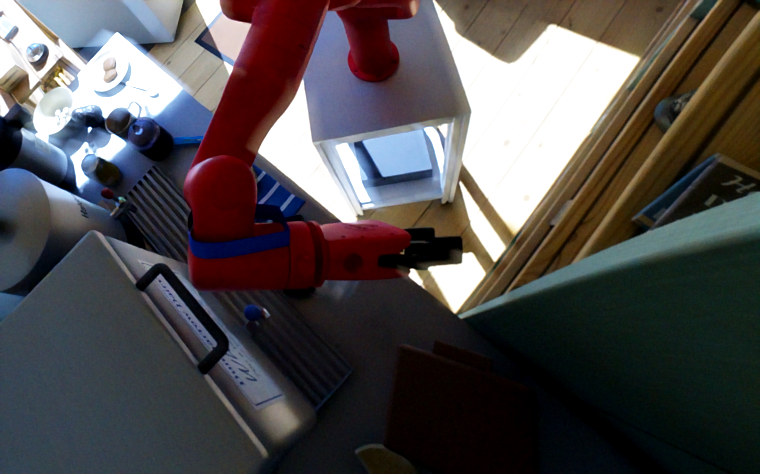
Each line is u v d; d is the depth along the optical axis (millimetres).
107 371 444
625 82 1391
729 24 562
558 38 1673
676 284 173
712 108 309
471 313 775
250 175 490
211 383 404
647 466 662
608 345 306
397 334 785
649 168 308
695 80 548
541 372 686
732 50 322
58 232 770
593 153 808
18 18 1751
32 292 536
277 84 536
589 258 254
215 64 2428
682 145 306
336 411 763
